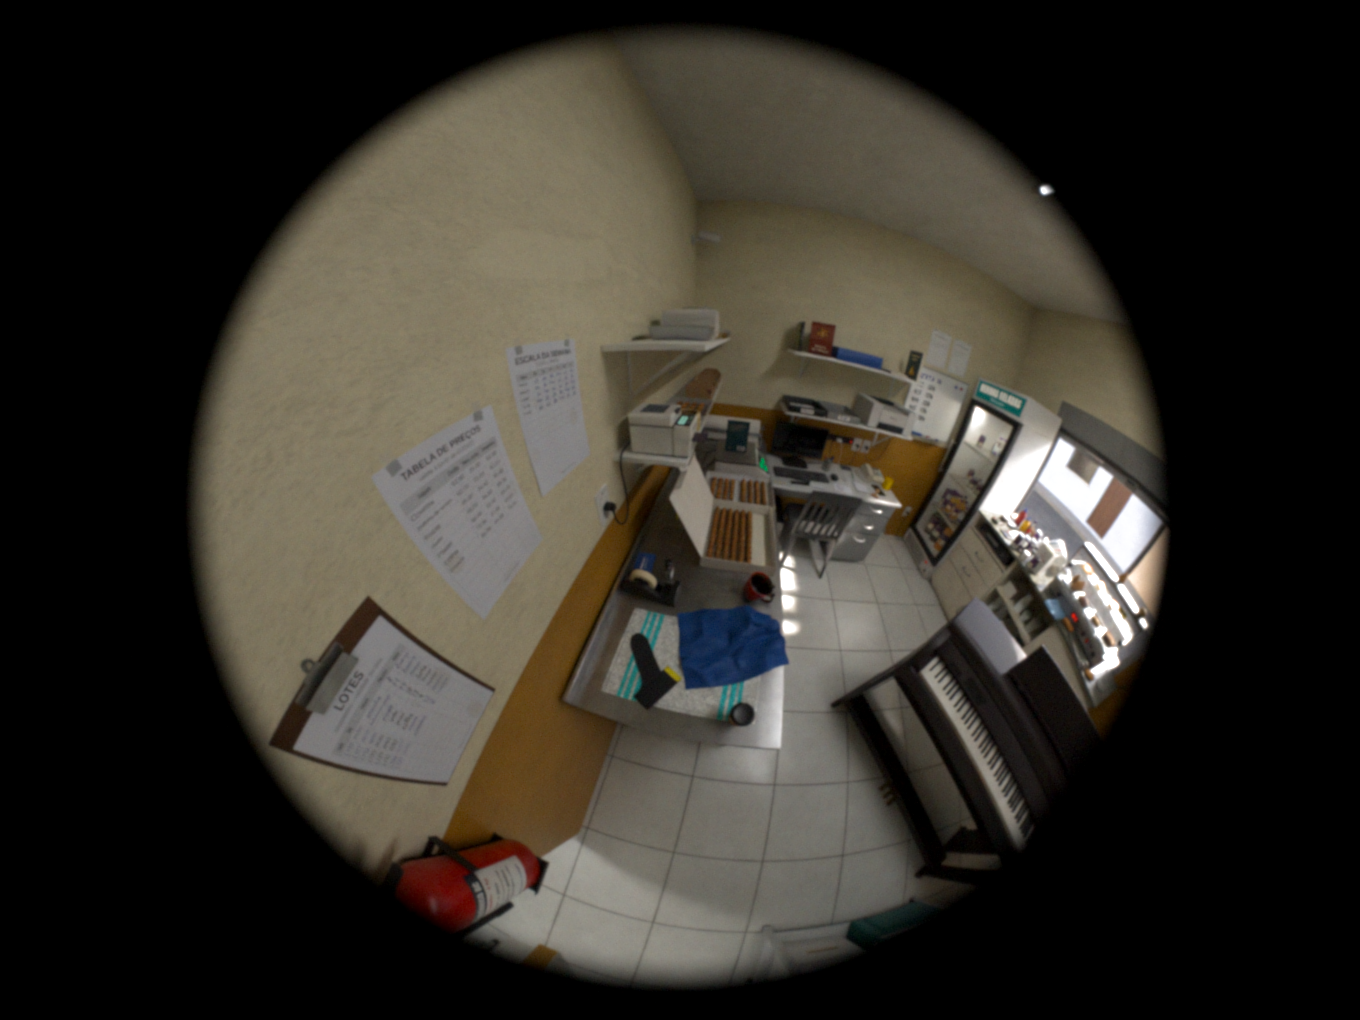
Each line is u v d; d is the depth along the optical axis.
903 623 1.577
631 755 1.030
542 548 0.524
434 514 0.265
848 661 1.417
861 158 0.372
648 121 0.320
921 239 0.812
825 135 0.313
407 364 0.184
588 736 0.800
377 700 0.144
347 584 0.143
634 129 0.302
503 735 0.366
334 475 0.128
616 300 0.615
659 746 1.080
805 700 1.251
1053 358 0.603
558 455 0.534
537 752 0.471
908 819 0.458
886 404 1.643
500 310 0.288
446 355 0.232
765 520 1.291
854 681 1.296
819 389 1.798
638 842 0.633
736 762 0.996
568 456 0.572
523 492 0.446
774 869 0.469
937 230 0.623
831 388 1.765
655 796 0.849
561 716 0.609
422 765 0.168
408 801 0.114
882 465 2.009
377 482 0.180
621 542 1.001
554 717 0.571
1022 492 1.089
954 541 1.558
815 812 0.697
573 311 0.459
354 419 0.140
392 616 0.196
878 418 1.509
